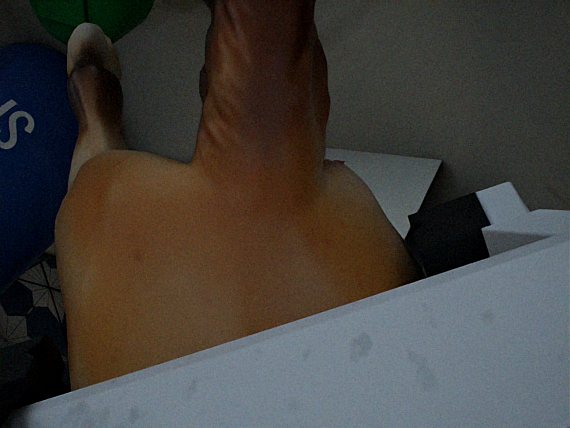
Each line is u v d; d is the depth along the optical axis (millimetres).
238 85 157
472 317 109
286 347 117
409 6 422
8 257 480
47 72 511
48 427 118
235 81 158
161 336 152
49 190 494
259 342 120
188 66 491
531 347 100
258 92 156
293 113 157
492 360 100
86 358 156
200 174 158
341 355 111
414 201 443
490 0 404
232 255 153
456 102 434
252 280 153
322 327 118
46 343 174
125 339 153
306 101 160
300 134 158
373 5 430
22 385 161
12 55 518
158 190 158
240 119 156
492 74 420
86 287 157
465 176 450
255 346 119
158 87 506
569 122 414
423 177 449
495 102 425
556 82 408
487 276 116
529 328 103
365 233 161
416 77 437
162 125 517
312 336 117
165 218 155
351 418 100
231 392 112
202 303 152
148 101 513
